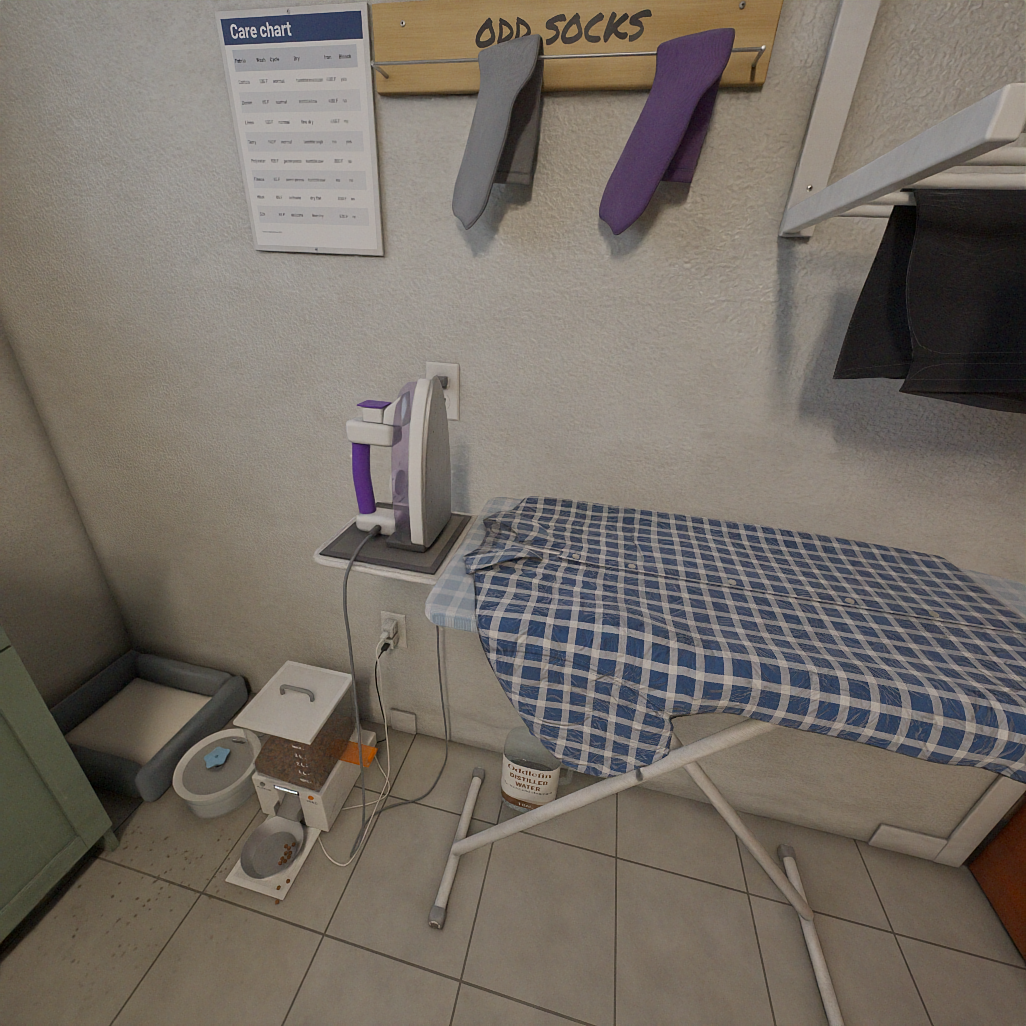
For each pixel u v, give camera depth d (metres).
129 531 1.332
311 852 1.118
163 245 0.943
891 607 0.638
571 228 0.770
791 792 1.185
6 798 0.858
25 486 1.211
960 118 0.335
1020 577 0.843
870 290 0.579
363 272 0.876
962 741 0.479
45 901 1.009
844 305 0.731
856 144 0.650
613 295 0.798
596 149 0.718
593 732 0.591
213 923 0.989
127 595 1.460
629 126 0.697
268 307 0.948
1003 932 1.039
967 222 0.506
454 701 1.327
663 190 0.721
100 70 0.830
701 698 0.521
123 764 1.180
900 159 0.405
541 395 0.899
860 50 0.598
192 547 1.301
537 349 0.864
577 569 0.692
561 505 0.877
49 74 0.852
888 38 0.601
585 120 0.706
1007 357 0.539
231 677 1.468
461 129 0.746
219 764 1.193
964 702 0.488
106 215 0.943
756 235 0.718
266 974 0.921
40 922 0.977
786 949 0.994
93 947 0.946
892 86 0.618
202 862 1.089
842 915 1.053
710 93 0.618
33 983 0.895
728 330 0.781
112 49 0.811
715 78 0.570
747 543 0.786
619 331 0.819
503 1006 0.896
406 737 1.408
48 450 1.250
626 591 0.646
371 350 0.938
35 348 1.128
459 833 1.144
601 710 0.575
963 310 0.538
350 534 0.778
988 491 0.795
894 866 1.150
